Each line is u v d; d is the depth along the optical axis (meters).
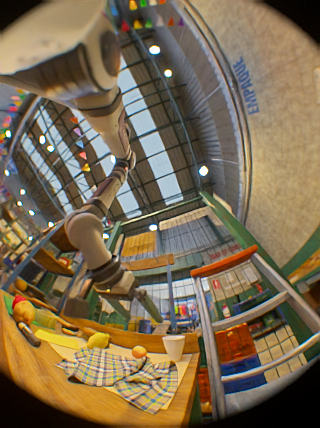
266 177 1.404
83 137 4.179
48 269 0.797
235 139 1.996
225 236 3.360
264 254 0.319
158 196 5.427
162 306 5.620
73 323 0.283
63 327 0.177
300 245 0.716
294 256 0.819
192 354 0.120
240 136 1.102
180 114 2.555
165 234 5.125
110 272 0.122
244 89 0.840
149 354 0.143
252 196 2.045
